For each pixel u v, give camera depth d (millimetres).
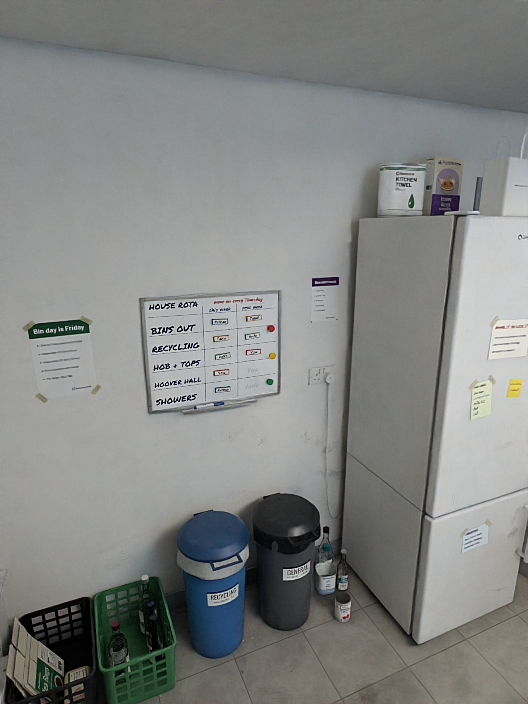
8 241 1540
